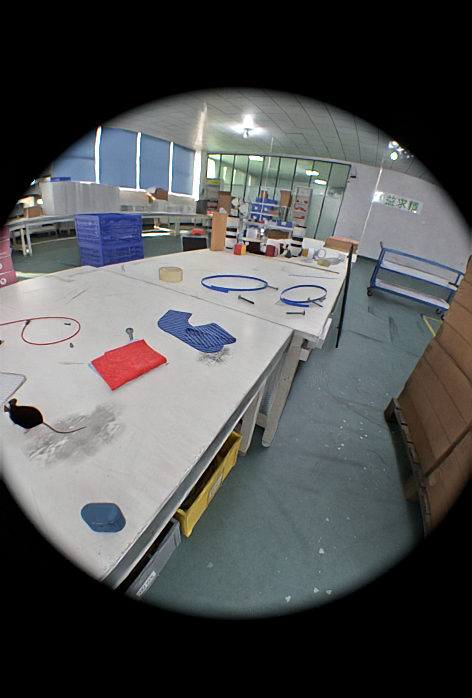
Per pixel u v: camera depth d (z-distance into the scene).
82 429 0.375
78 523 0.256
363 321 3.041
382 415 1.541
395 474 1.153
